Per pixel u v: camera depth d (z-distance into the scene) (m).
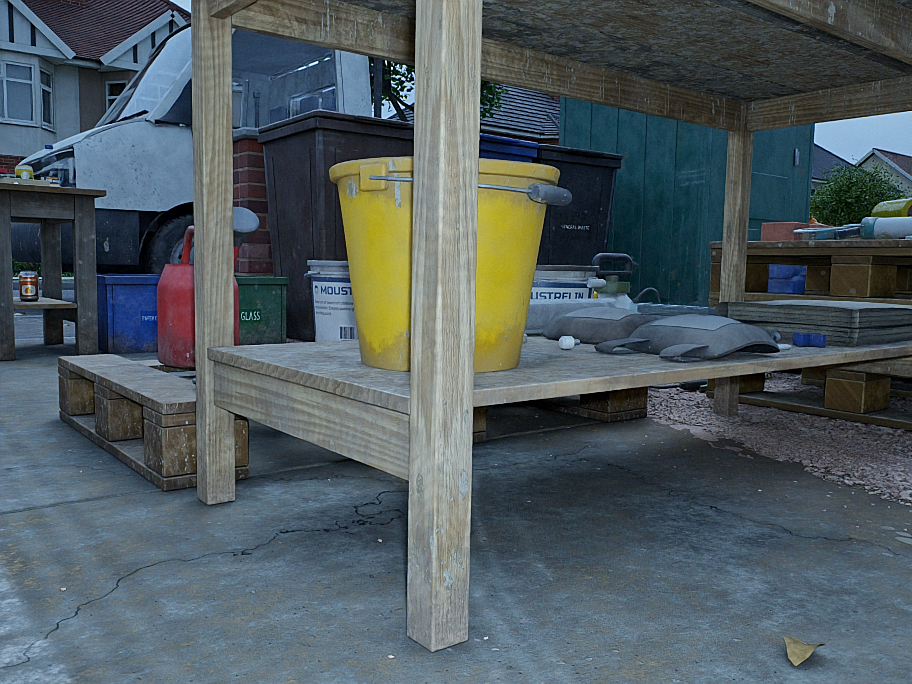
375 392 0.820
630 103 1.721
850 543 1.096
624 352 1.204
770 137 4.784
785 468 1.509
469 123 0.730
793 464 1.542
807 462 1.550
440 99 0.711
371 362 0.986
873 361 1.761
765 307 1.517
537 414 2.006
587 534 1.111
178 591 0.891
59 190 2.873
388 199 0.910
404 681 0.709
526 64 1.530
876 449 1.681
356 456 0.876
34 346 3.313
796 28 1.369
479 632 0.807
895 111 1.703
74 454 1.505
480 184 0.878
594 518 1.183
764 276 2.289
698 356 1.143
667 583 0.943
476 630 0.811
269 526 1.117
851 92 1.771
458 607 0.776
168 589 0.896
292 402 0.991
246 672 0.719
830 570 0.995
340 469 1.434
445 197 0.721
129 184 5.403
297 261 3.704
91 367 1.645
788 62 1.592
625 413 1.956
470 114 0.730
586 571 0.975
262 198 4.042
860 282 1.960
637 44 1.487
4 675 0.705
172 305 1.655
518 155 4.102
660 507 1.244
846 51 1.511
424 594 0.766
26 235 5.690
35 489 1.272
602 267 4.597
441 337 0.733
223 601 0.868
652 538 1.100
